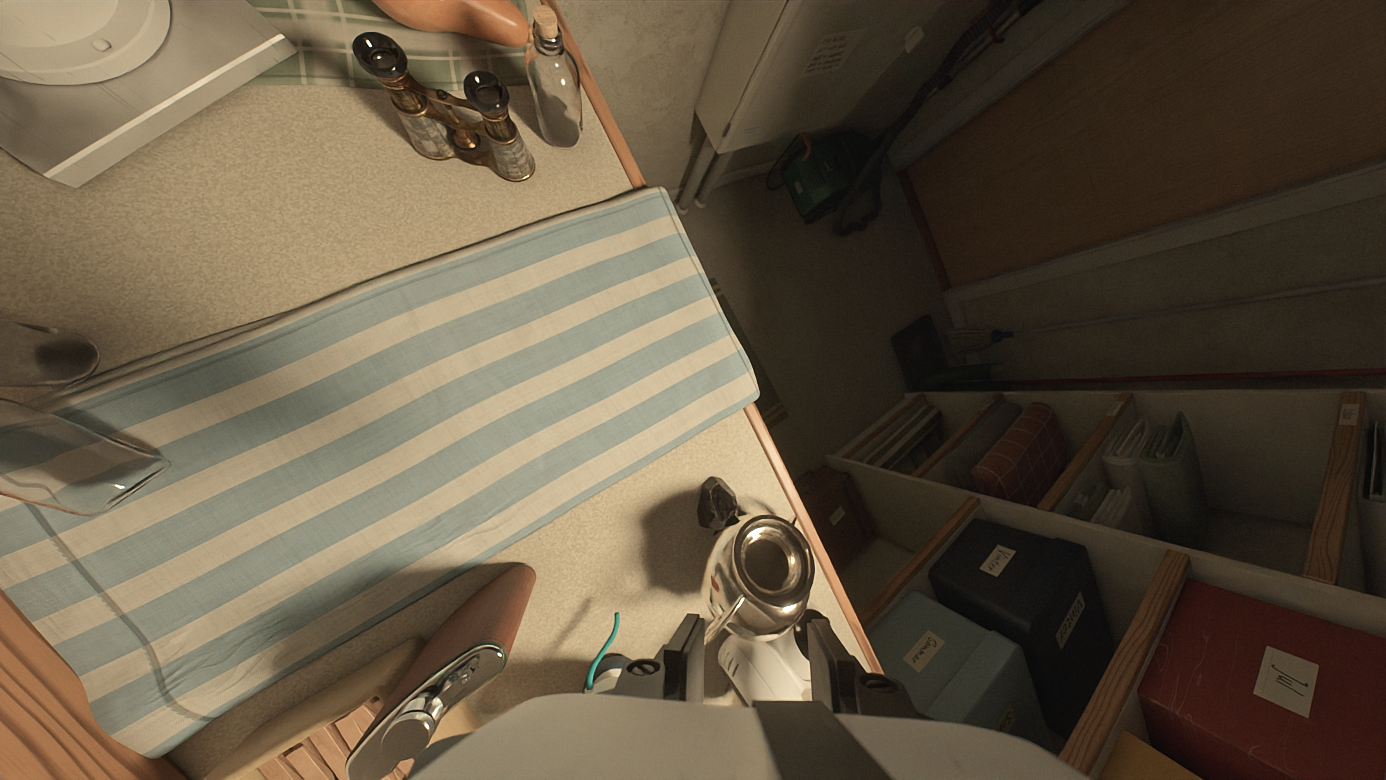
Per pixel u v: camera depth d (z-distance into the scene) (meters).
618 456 0.292
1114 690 0.403
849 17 0.557
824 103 0.809
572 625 0.276
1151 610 0.454
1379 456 0.515
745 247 1.331
